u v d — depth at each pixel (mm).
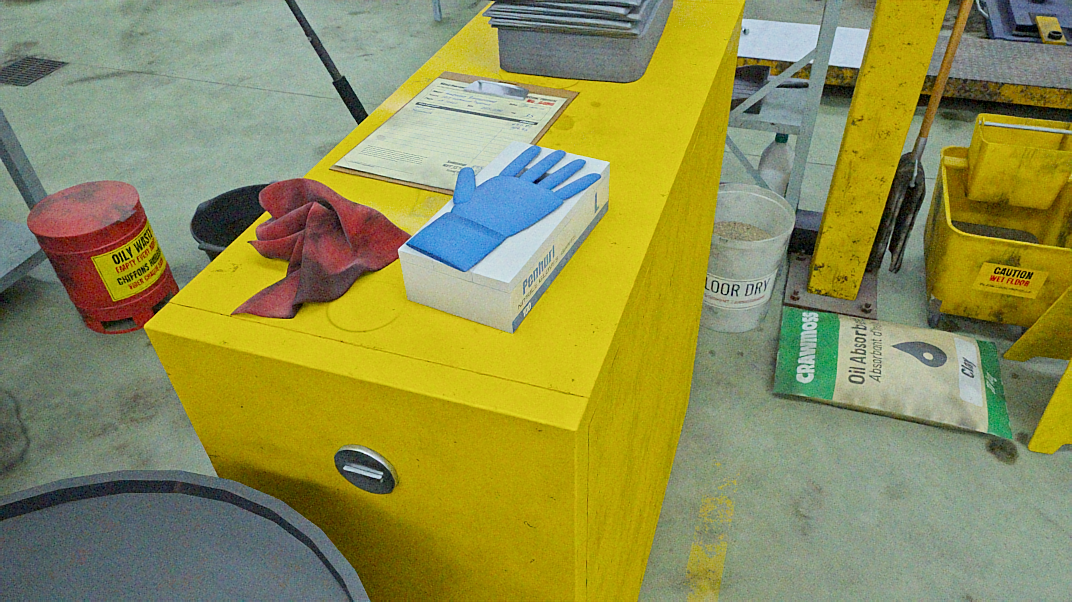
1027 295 2155
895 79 1984
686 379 1893
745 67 2462
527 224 774
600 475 838
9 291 2646
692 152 1088
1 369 2354
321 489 875
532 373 711
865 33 3673
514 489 747
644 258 843
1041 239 2452
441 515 825
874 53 1961
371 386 716
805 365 2169
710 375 2244
